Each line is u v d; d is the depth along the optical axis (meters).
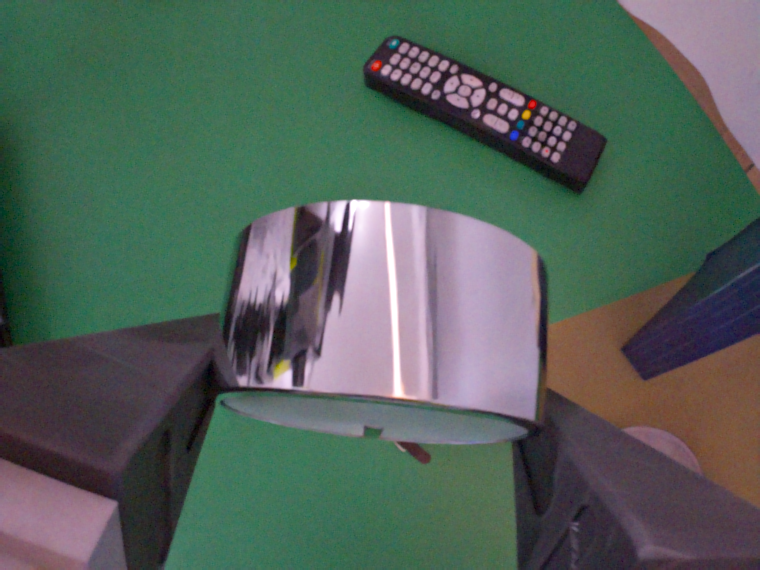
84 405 0.053
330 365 0.061
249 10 0.462
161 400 0.060
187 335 0.085
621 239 0.384
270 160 0.410
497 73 0.432
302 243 0.068
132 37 0.459
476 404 0.062
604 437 0.081
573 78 0.430
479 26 0.449
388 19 0.453
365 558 0.322
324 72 0.435
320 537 0.326
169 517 0.069
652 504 0.060
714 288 0.247
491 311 0.066
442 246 0.066
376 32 0.448
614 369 0.355
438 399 0.060
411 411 0.066
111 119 0.429
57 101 0.440
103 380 0.060
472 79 0.403
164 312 0.375
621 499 0.060
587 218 0.390
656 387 0.349
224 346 0.071
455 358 0.062
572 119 0.392
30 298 0.381
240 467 0.341
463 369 0.062
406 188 0.400
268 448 0.345
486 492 0.333
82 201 0.405
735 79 0.386
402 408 0.064
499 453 0.341
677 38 0.435
